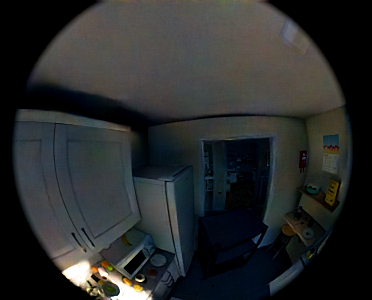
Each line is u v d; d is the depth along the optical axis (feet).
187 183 2.920
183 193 2.510
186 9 0.207
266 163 6.746
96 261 0.778
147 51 0.714
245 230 2.158
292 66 0.422
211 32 0.471
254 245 2.003
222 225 2.751
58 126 0.624
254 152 14.336
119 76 1.022
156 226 2.157
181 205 2.305
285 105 1.688
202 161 3.811
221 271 1.853
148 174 2.555
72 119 0.849
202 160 3.811
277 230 2.483
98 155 1.417
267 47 0.404
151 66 0.996
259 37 0.325
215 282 1.424
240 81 1.301
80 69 0.507
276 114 2.566
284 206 2.541
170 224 2.048
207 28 0.425
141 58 0.806
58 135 0.641
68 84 0.581
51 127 0.497
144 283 0.705
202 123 3.807
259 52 0.547
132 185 2.210
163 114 3.084
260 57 0.622
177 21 0.353
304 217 1.200
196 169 3.943
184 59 0.927
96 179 1.315
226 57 0.820
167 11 0.222
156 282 0.823
